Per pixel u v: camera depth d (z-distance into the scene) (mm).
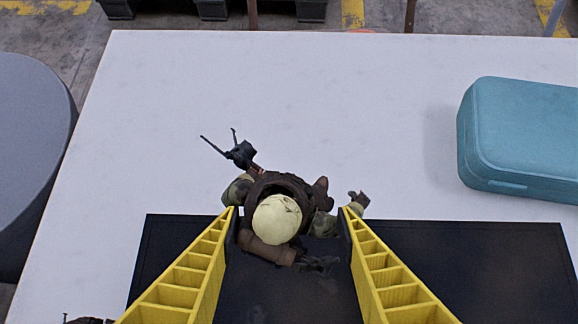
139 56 571
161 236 433
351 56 561
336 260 202
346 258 149
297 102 523
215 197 458
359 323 384
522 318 382
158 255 422
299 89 534
